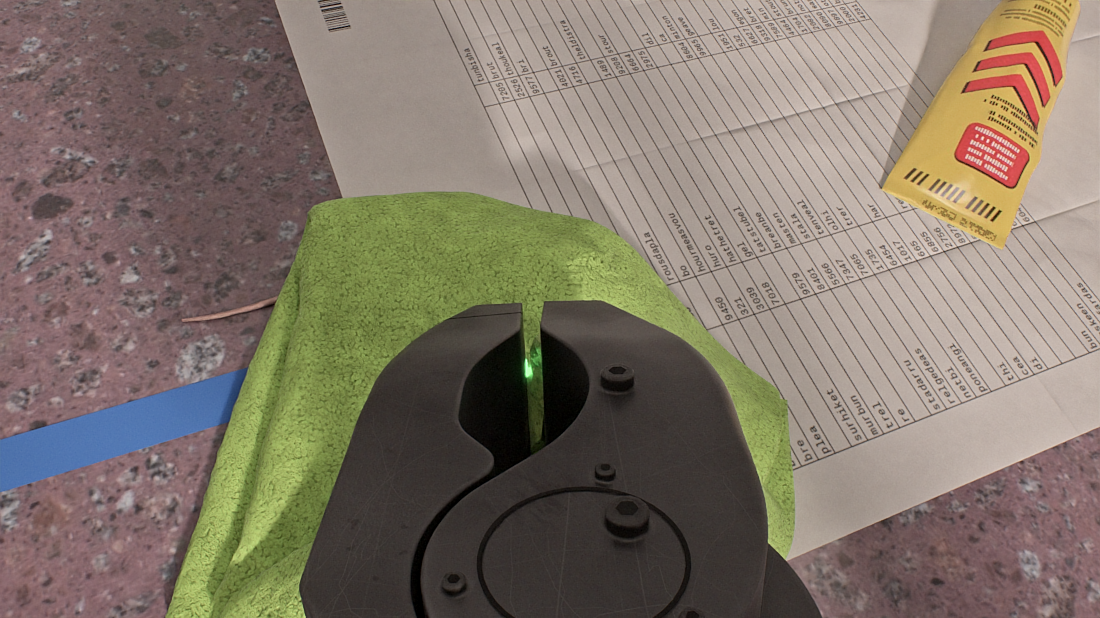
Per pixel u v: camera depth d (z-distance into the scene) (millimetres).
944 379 282
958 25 377
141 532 232
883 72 356
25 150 293
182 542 231
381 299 250
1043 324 297
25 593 221
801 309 290
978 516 258
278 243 284
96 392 251
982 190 318
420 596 110
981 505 260
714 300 289
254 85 318
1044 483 266
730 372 254
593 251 252
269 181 296
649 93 336
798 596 114
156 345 260
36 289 266
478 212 273
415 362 154
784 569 118
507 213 275
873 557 248
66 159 292
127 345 259
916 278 302
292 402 235
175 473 241
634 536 107
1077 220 324
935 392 279
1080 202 329
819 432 267
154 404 250
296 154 304
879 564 247
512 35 345
